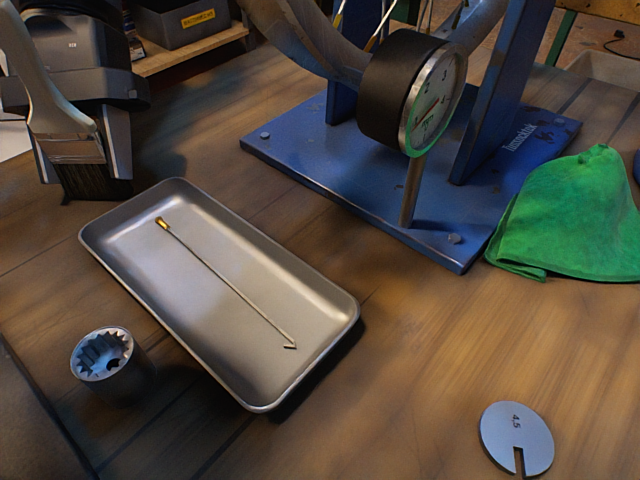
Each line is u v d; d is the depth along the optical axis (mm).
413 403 249
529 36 301
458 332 281
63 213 365
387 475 223
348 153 399
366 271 317
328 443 235
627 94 488
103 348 245
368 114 213
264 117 466
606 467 225
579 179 314
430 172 378
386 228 338
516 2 266
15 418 235
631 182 382
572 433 237
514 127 425
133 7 1995
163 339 280
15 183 393
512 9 269
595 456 229
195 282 308
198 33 2061
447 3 2899
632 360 266
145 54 1955
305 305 293
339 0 351
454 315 290
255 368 262
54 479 214
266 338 276
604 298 298
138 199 347
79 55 317
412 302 297
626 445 232
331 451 232
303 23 205
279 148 406
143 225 349
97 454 233
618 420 241
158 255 327
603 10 535
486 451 228
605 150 312
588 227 310
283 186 385
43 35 318
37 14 309
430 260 323
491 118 333
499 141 394
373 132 221
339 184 368
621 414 244
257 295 300
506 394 252
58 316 293
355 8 364
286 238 341
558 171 333
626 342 274
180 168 406
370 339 278
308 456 230
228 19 2151
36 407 239
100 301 302
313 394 253
